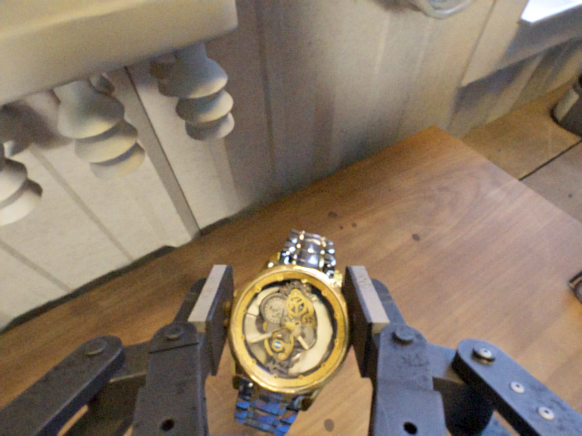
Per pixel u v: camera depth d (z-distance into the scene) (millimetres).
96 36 96
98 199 296
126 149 132
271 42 274
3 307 324
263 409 106
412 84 426
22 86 95
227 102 147
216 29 113
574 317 302
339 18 279
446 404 77
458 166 433
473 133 581
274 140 360
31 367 296
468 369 73
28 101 213
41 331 317
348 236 371
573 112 553
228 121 154
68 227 300
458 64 429
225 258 360
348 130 426
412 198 402
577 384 267
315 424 259
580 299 308
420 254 352
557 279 327
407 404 58
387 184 419
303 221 387
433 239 364
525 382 68
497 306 313
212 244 373
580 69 738
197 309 95
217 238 377
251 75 291
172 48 110
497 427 77
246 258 359
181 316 98
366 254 355
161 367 72
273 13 257
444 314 310
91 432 77
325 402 269
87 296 338
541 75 640
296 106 347
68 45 94
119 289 342
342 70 320
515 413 61
